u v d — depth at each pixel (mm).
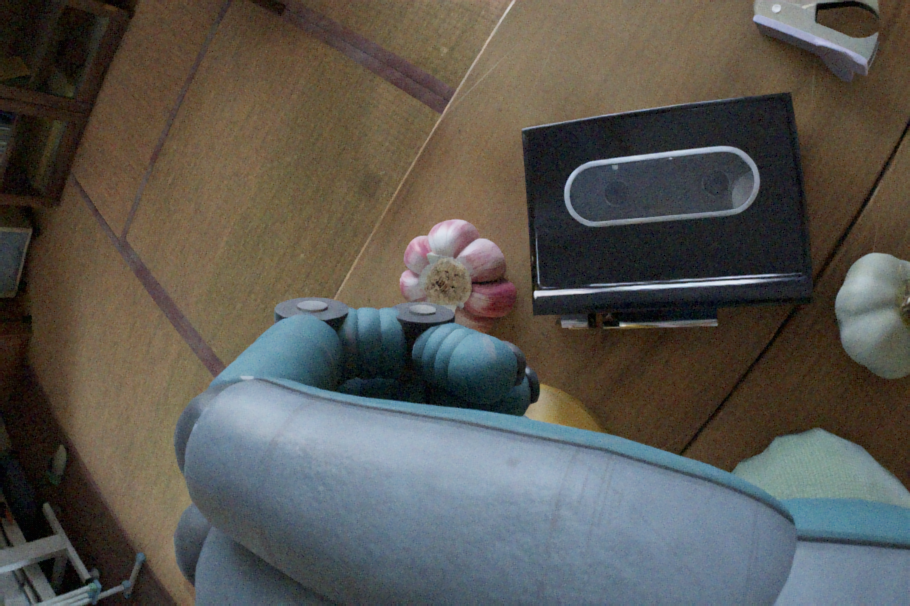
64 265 1819
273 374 73
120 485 1657
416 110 1117
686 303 210
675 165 223
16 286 1939
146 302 1549
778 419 219
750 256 198
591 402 258
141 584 1636
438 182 296
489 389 92
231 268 1367
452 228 251
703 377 234
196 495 56
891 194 195
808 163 212
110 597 1762
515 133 275
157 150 1529
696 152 207
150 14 1587
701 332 235
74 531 1866
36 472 2021
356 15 1191
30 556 1597
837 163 206
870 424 199
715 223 204
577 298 230
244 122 1351
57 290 1850
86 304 1735
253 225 1330
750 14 221
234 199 1363
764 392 222
